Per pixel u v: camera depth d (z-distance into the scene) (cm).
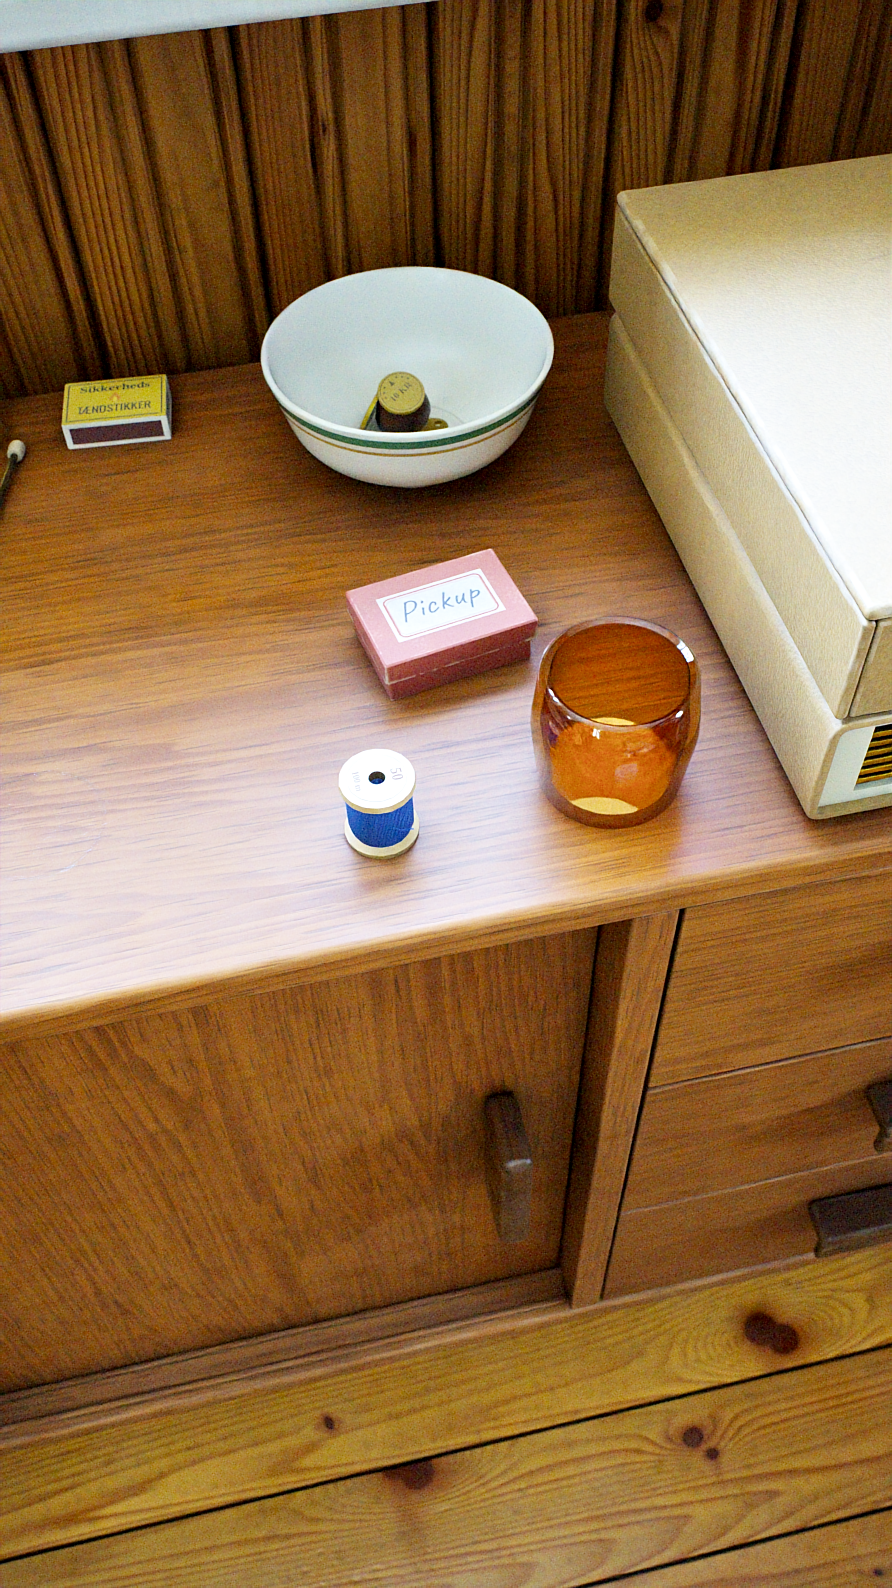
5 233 66.5
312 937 49.7
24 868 52.0
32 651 59.4
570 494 65.1
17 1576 101.8
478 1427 107.4
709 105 69.1
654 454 61.1
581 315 74.7
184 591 61.6
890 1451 105.4
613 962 57.2
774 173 60.1
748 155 71.7
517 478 66.0
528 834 52.3
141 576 62.3
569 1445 106.4
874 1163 81.3
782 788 53.4
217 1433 107.7
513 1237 73.7
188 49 61.7
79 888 51.4
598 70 66.6
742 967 57.5
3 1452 88.0
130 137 64.2
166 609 60.9
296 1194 73.7
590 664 58.0
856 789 51.2
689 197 59.0
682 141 70.3
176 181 66.2
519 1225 72.4
